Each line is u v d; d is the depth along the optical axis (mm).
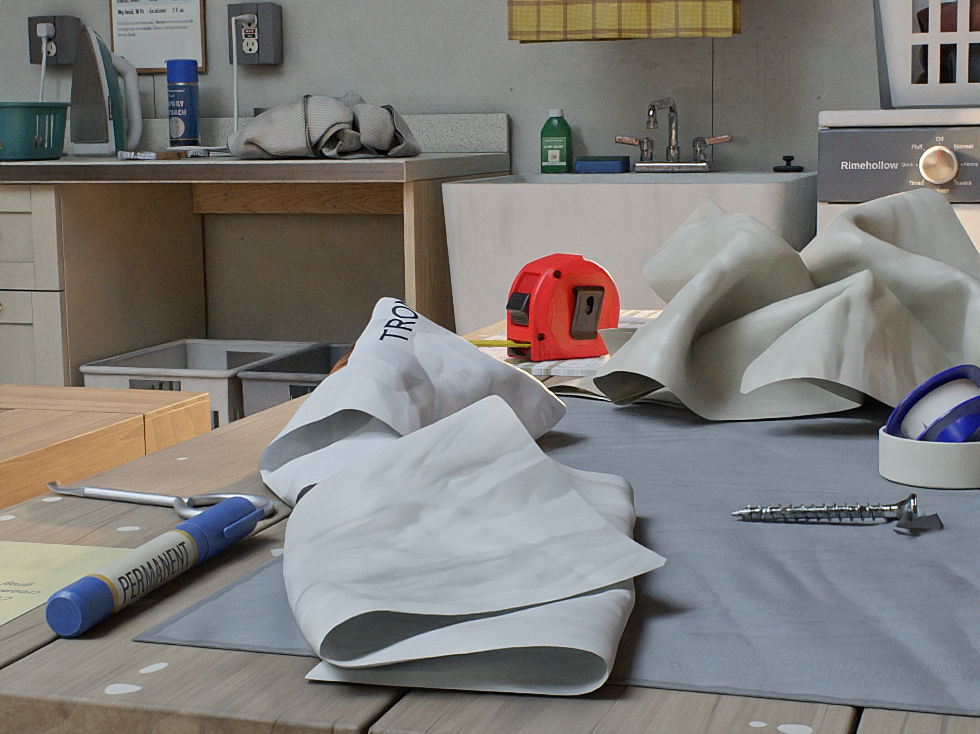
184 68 3458
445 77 3451
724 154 3298
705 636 523
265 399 3057
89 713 477
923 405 733
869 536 645
